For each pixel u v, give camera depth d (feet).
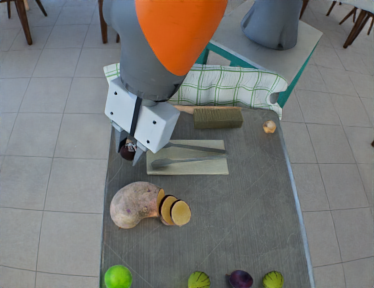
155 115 1.515
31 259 4.251
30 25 7.488
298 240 2.153
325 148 6.328
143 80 1.317
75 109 6.021
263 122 2.756
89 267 4.364
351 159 6.264
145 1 1.049
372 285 4.653
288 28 3.354
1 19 7.611
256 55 3.406
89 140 5.654
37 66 6.593
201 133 2.590
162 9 1.043
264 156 2.544
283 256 2.070
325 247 5.037
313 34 3.913
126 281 1.701
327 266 4.832
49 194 4.930
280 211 2.273
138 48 1.194
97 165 5.384
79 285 4.176
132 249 1.970
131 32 1.146
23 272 4.100
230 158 2.487
